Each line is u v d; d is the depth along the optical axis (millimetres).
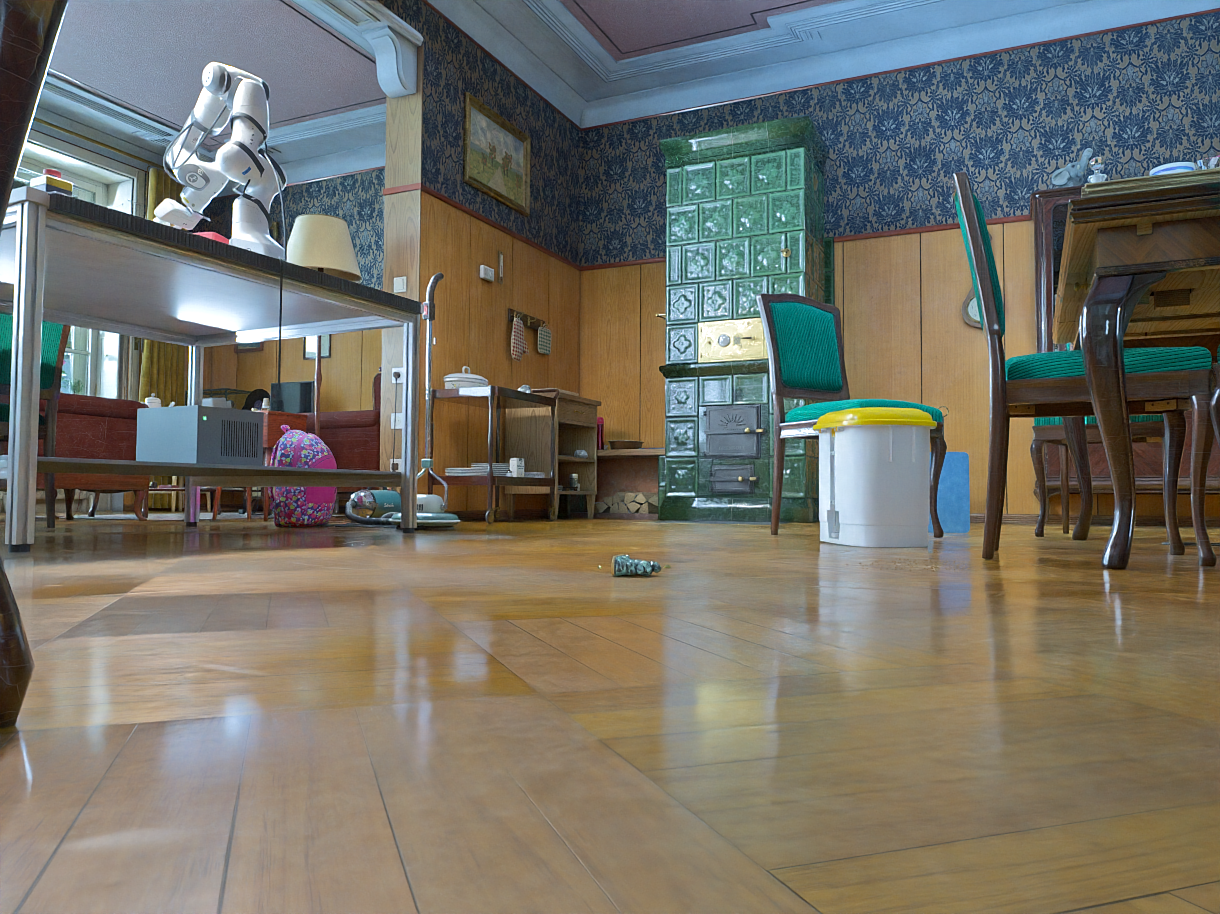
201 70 6148
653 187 6429
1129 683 696
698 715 585
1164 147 5090
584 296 6607
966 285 5488
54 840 367
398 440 4866
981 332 5440
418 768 467
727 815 401
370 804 412
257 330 3827
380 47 4826
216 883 327
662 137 6417
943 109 5608
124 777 449
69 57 5977
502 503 5603
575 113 6611
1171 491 2295
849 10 5302
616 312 6490
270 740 519
